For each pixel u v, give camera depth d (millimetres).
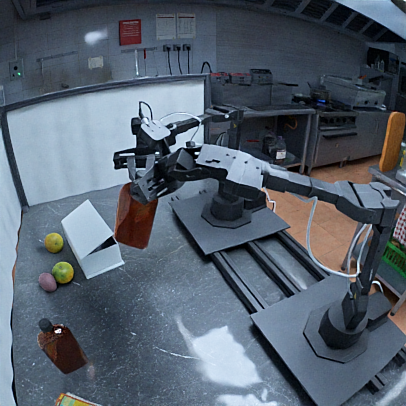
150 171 528
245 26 2779
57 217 1243
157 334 737
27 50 2007
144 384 596
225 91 2596
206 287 894
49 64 2188
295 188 450
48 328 511
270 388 573
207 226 1102
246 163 457
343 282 811
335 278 831
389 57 3267
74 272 942
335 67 3611
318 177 3322
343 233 2342
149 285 902
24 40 1938
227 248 995
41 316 758
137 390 579
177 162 486
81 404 514
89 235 937
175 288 892
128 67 2552
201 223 1120
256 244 1014
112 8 2148
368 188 458
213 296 860
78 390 558
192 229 1087
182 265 984
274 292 862
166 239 1110
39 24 1922
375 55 3507
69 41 2157
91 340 704
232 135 996
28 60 2066
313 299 766
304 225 2473
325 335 619
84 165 1376
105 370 623
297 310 737
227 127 2548
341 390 492
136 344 705
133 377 612
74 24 2084
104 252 932
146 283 910
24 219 1226
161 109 1394
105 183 1462
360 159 3916
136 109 1337
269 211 1185
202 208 1213
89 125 1278
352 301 580
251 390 574
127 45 2425
